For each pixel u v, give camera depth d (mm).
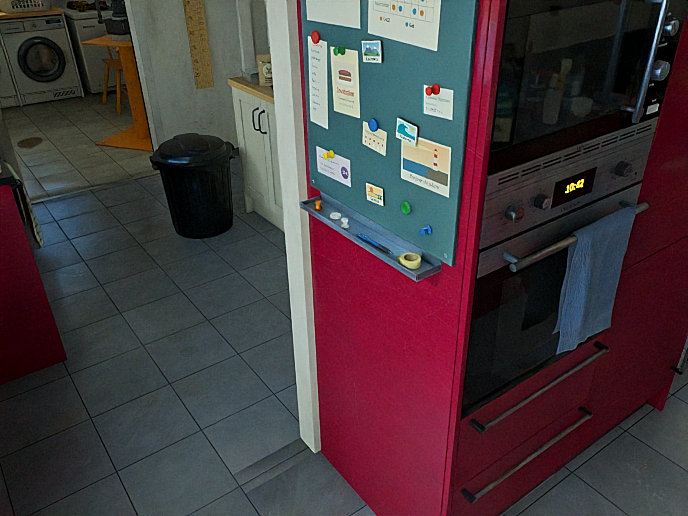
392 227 1412
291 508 2066
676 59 1393
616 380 2003
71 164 4939
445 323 1380
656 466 2198
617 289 1718
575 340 1524
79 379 2661
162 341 2882
